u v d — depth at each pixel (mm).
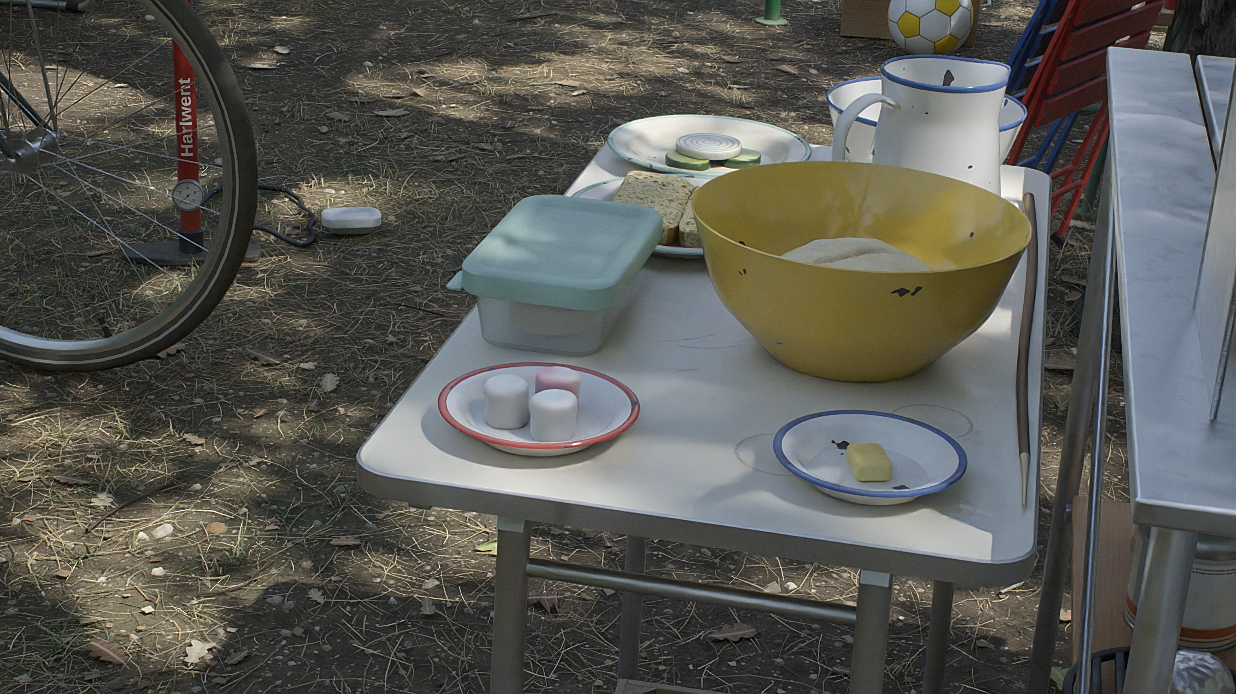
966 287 1280
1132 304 1232
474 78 4614
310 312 3214
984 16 5504
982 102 1490
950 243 1442
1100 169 3800
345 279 3364
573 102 4480
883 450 1209
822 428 1241
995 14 5537
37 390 2894
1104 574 1866
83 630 2283
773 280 1284
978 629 2372
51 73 4506
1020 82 3211
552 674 2233
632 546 2015
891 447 1241
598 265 1381
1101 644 1745
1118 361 3177
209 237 3539
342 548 2492
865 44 5127
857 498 1171
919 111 1493
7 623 2289
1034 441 1273
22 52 4658
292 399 2896
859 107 1490
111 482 2608
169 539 2491
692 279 1523
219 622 2313
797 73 4799
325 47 4843
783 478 1207
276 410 2867
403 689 2194
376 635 2299
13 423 2787
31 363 2934
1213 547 1697
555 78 4671
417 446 1225
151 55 4698
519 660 1292
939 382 1356
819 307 1279
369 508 2596
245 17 5098
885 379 1347
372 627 2315
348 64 4701
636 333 1415
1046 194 1765
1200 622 1725
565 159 4076
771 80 4743
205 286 2818
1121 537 1938
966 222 1432
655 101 4514
